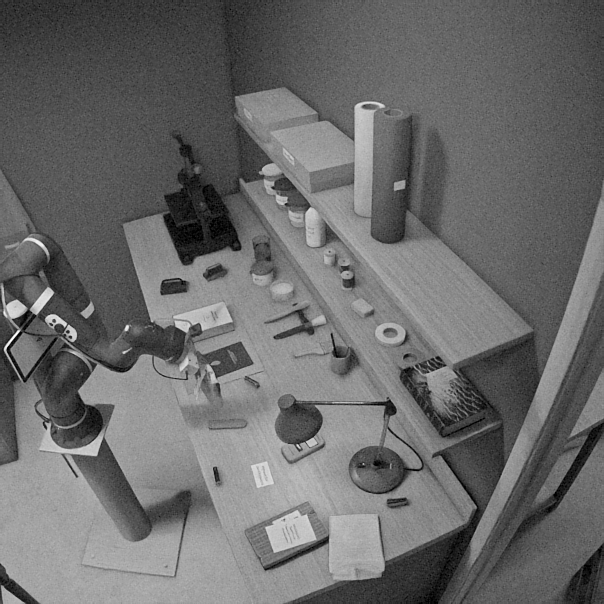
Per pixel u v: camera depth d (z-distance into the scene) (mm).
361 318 1636
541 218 997
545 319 1071
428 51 1156
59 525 2561
